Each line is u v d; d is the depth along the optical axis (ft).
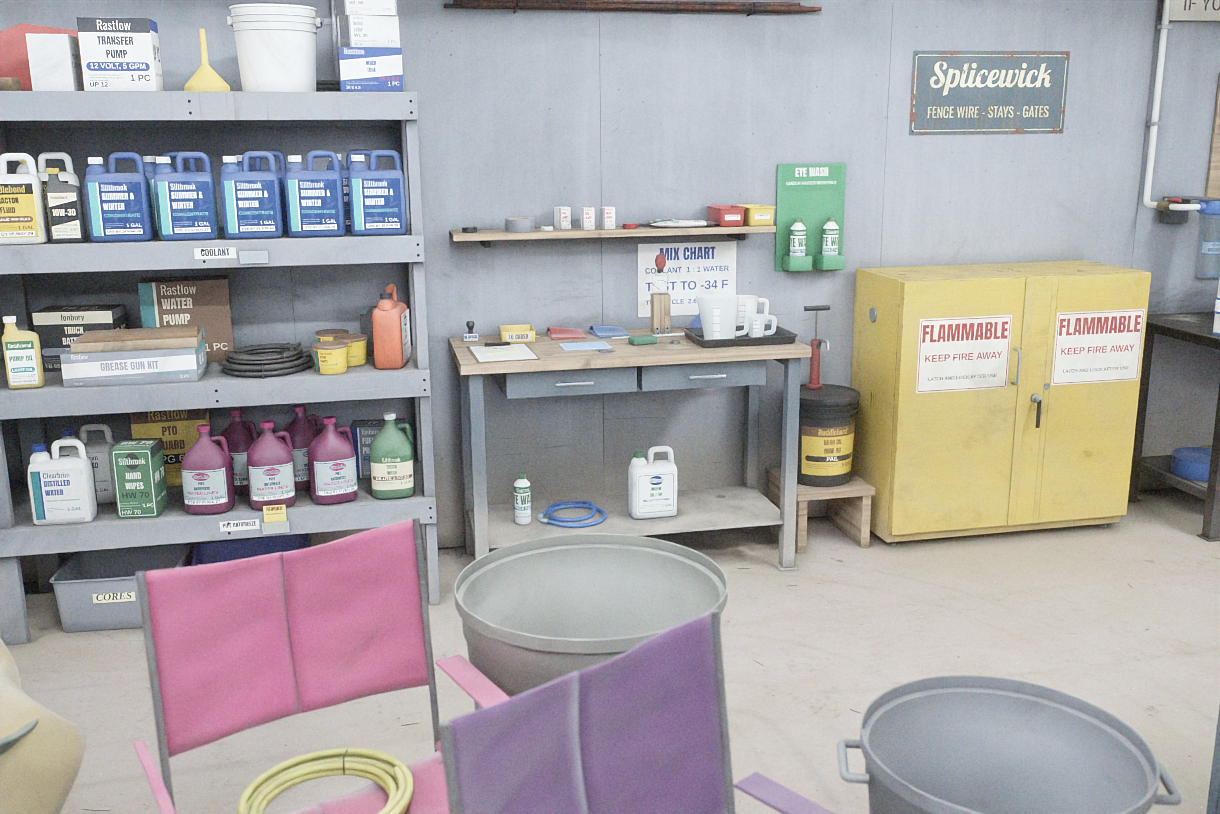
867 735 7.036
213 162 13.840
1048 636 12.822
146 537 12.739
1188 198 16.129
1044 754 7.452
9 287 13.391
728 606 13.677
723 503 15.386
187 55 13.513
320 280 14.423
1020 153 16.084
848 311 16.068
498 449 15.427
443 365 15.005
